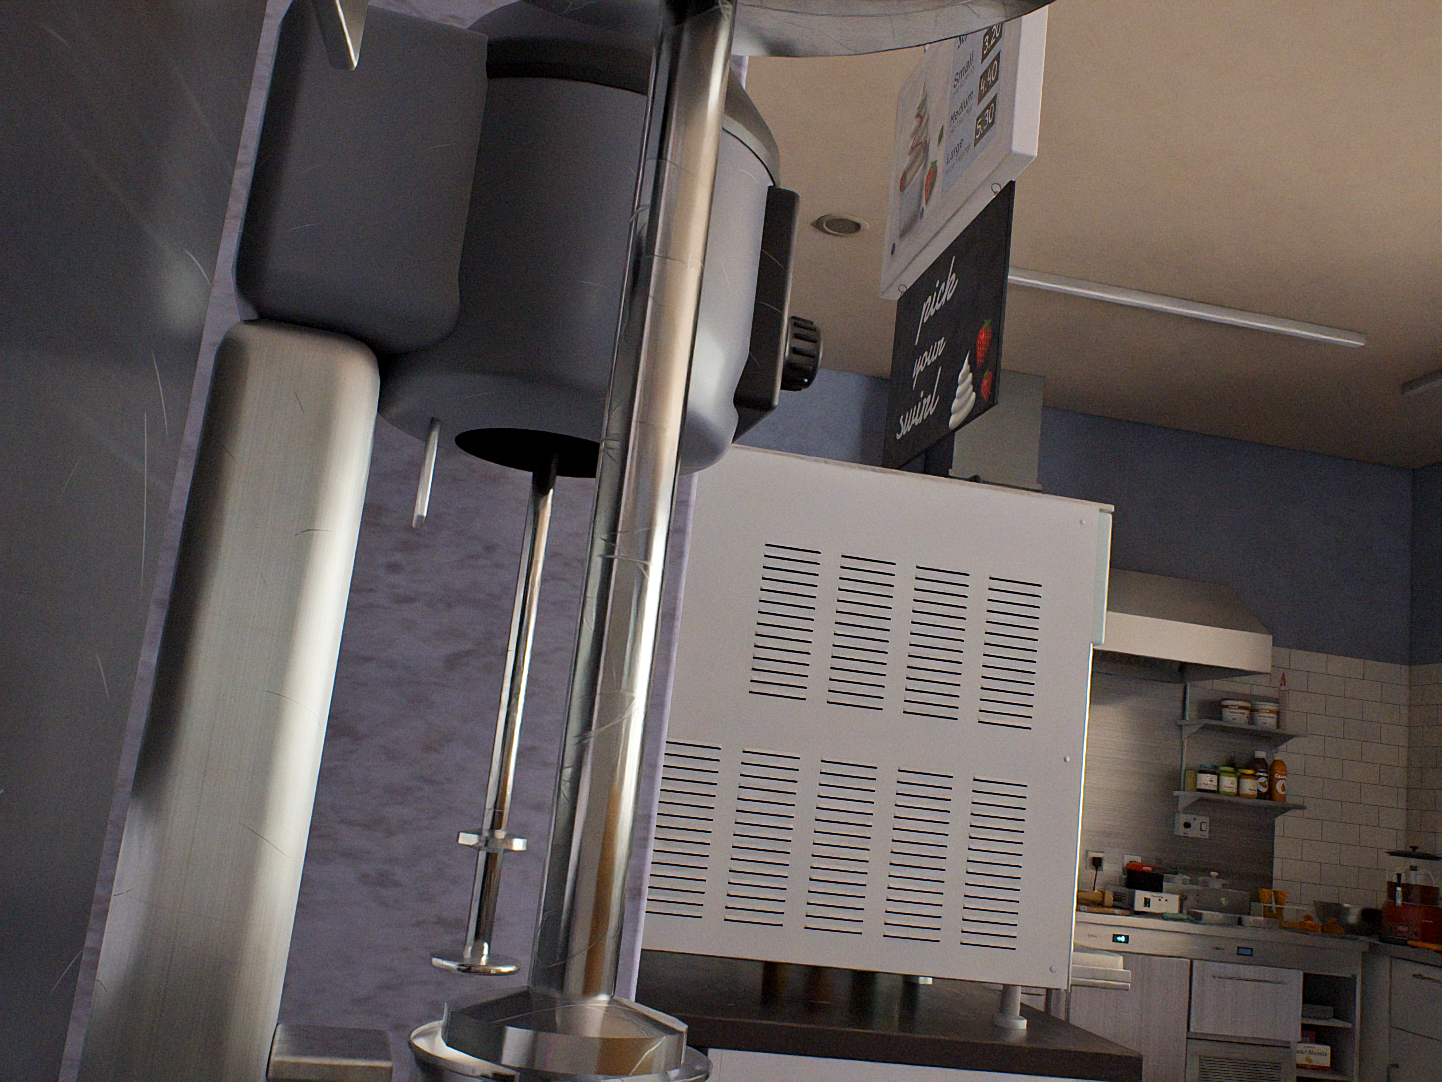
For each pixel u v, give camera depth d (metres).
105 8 0.124
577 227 0.380
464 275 0.381
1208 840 6.218
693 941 1.825
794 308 5.526
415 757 0.603
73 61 0.119
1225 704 6.197
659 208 0.130
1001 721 1.956
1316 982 5.802
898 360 2.835
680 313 0.129
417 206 0.380
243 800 0.345
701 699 1.879
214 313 0.618
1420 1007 5.311
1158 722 6.264
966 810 1.926
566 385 0.380
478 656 0.616
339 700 0.601
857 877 1.881
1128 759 6.207
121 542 0.148
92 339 0.132
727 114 0.406
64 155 0.120
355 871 0.591
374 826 0.595
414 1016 0.586
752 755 1.880
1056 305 5.172
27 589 0.124
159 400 0.154
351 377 0.369
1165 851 6.169
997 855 1.924
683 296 0.130
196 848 0.340
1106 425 6.465
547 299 0.377
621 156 0.386
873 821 1.898
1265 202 4.163
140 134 0.137
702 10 0.134
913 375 2.711
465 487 0.627
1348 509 6.642
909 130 2.938
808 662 1.915
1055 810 1.951
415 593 0.615
